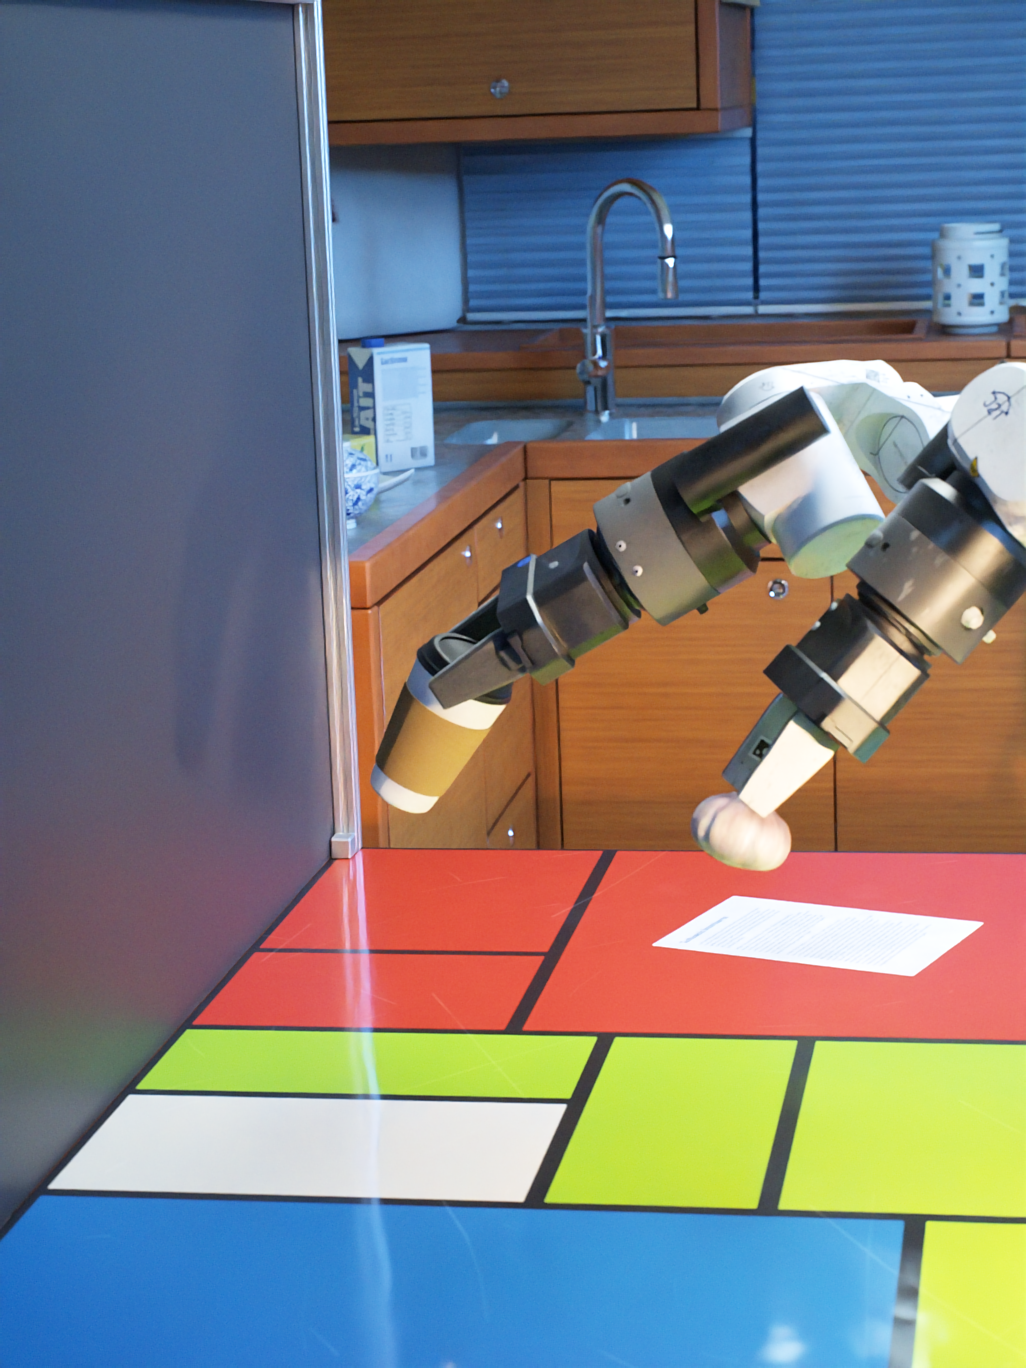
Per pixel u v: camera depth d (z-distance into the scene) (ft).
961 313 15.876
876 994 6.969
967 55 16.470
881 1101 6.247
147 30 6.689
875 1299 5.246
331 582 8.302
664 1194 5.773
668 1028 6.777
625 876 8.081
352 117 15.301
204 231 7.139
